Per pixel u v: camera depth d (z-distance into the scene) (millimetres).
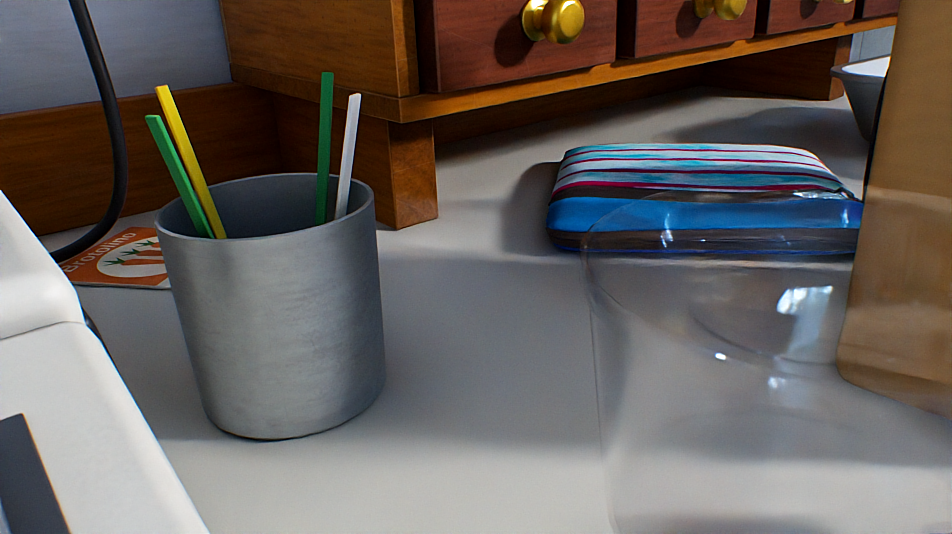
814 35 547
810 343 274
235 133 476
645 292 320
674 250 351
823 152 521
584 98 679
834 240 336
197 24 471
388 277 347
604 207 375
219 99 464
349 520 197
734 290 319
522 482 208
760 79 732
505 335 289
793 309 300
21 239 128
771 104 684
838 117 623
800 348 271
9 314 109
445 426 235
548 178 489
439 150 571
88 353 106
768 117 633
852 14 550
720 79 767
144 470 88
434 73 326
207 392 232
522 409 242
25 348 105
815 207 353
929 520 189
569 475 210
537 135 605
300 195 264
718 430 227
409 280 343
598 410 240
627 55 409
